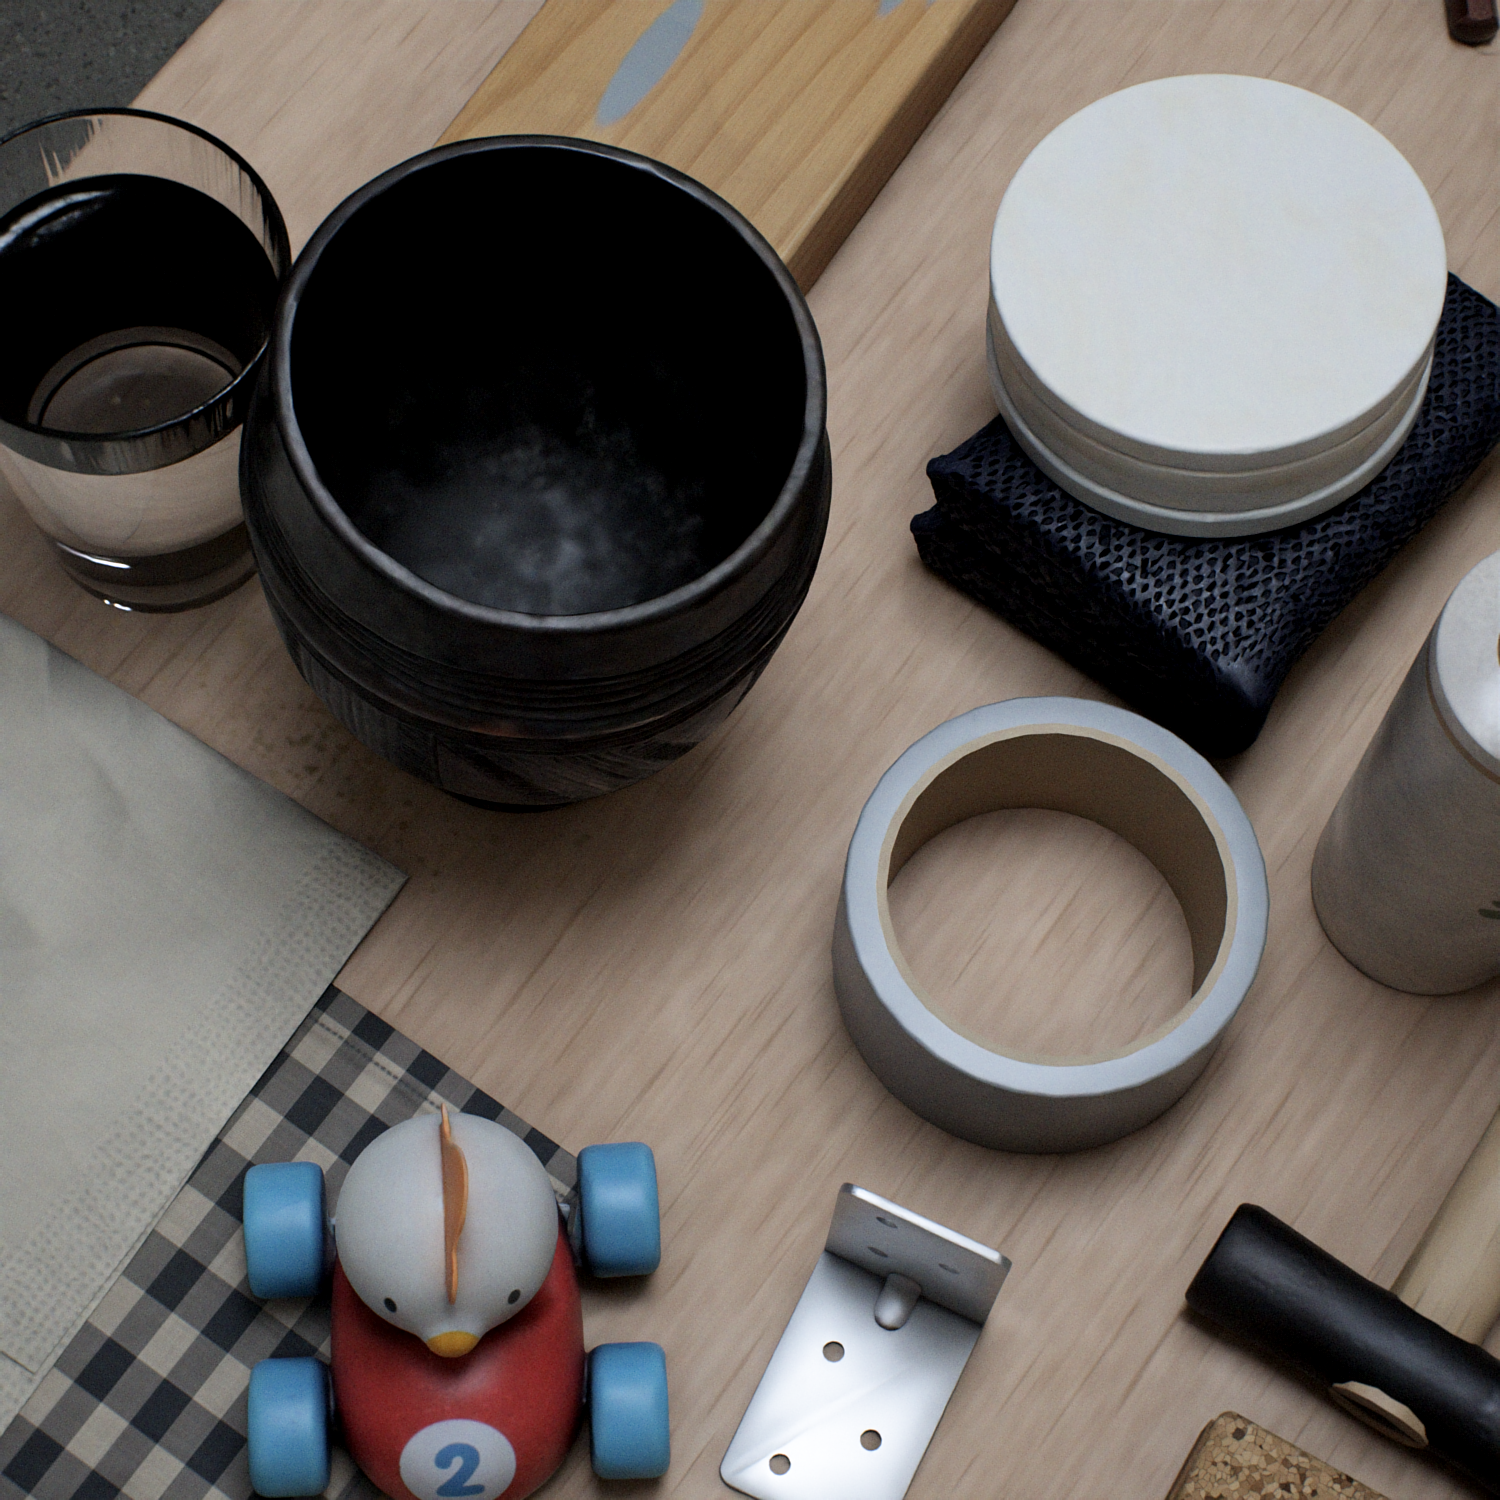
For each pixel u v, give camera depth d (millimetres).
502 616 725
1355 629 902
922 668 894
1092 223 832
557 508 845
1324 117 842
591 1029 860
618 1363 804
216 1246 837
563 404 840
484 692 744
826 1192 848
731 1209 846
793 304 755
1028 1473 827
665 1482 824
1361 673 898
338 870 863
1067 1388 834
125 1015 851
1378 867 819
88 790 868
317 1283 815
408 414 832
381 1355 790
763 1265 842
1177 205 833
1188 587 838
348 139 939
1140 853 879
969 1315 834
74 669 875
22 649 875
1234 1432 803
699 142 899
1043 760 852
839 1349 836
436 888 870
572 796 799
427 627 730
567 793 796
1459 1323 820
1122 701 893
